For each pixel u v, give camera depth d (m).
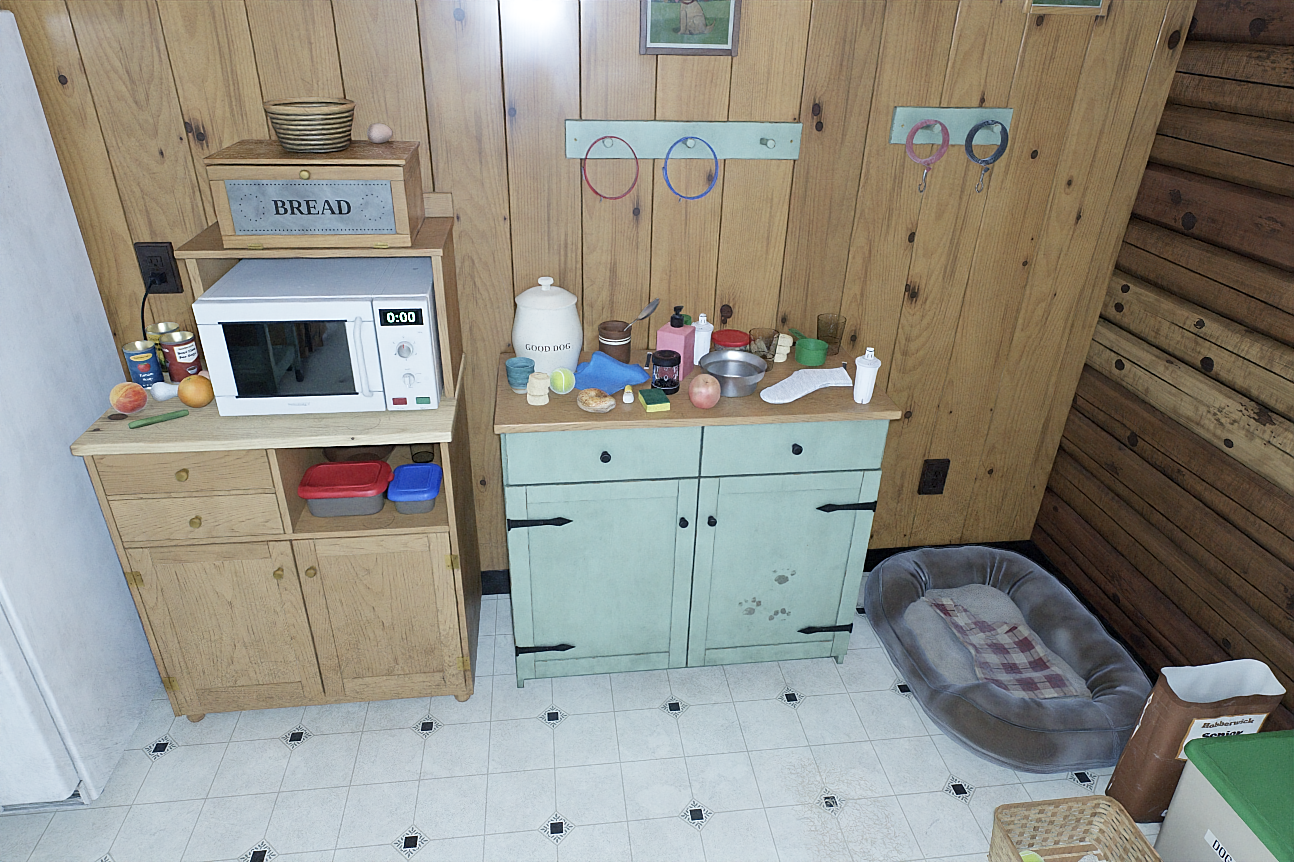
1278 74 1.800
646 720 2.158
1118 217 2.251
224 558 1.869
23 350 1.657
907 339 2.351
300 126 1.639
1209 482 2.025
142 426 1.751
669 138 1.981
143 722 2.111
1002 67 2.018
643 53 1.887
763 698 2.237
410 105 1.891
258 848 1.806
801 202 2.118
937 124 1.968
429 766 2.011
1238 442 1.935
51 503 1.732
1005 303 2.335
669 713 2.181
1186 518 2.102
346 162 1.646
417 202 1.843
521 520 1.956
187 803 1.902
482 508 2.445
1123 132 2.137
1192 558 2.100
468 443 2.282
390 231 1.719
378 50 1.829
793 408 1.929
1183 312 2.087
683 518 2.011
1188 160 2.054
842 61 1.964
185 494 1.782
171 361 1.924
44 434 1.716
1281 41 1.799
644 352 2.219
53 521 1.736
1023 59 2.015
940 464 2.556
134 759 2.008
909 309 2.306
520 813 1.901
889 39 1.954
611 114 1.956
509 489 1.913
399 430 1.771
